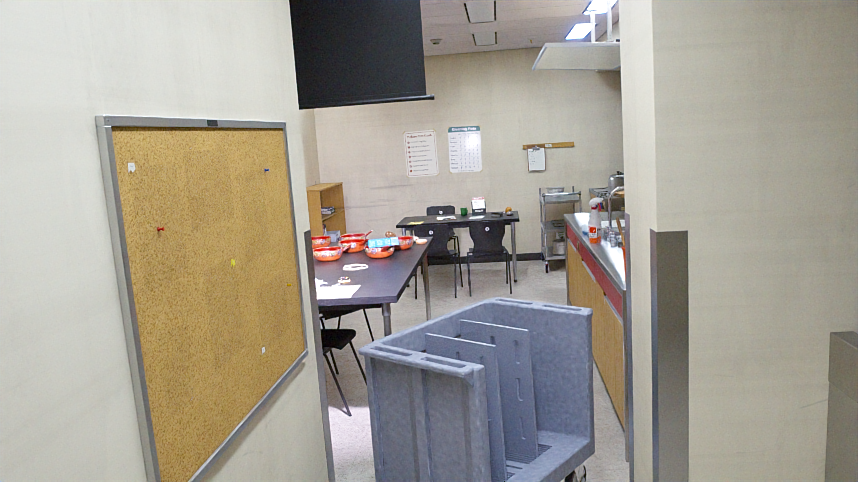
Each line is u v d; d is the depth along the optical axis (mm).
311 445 2611
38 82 1144
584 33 7615
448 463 2614
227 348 1850
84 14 1285
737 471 2186
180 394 1570
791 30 1957
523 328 3257
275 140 2342
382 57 3010
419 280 8253
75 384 1205
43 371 1121
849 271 2050
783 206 2039
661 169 2058
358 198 9131
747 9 1960
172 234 1574
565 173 8808
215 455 1717
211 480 1731
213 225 1803
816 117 1989
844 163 2001
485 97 8754
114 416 1320
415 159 8970
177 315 1577
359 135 8994
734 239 2070
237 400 1898
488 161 8882
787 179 2026
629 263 2570
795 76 1977
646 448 2411
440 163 8947
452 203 9016
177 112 1654
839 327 2080
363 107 8930
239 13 2093
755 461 2175
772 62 1977
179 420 1557
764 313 2096
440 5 5389
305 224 2692
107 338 1313
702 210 2066
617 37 6874
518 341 2969
